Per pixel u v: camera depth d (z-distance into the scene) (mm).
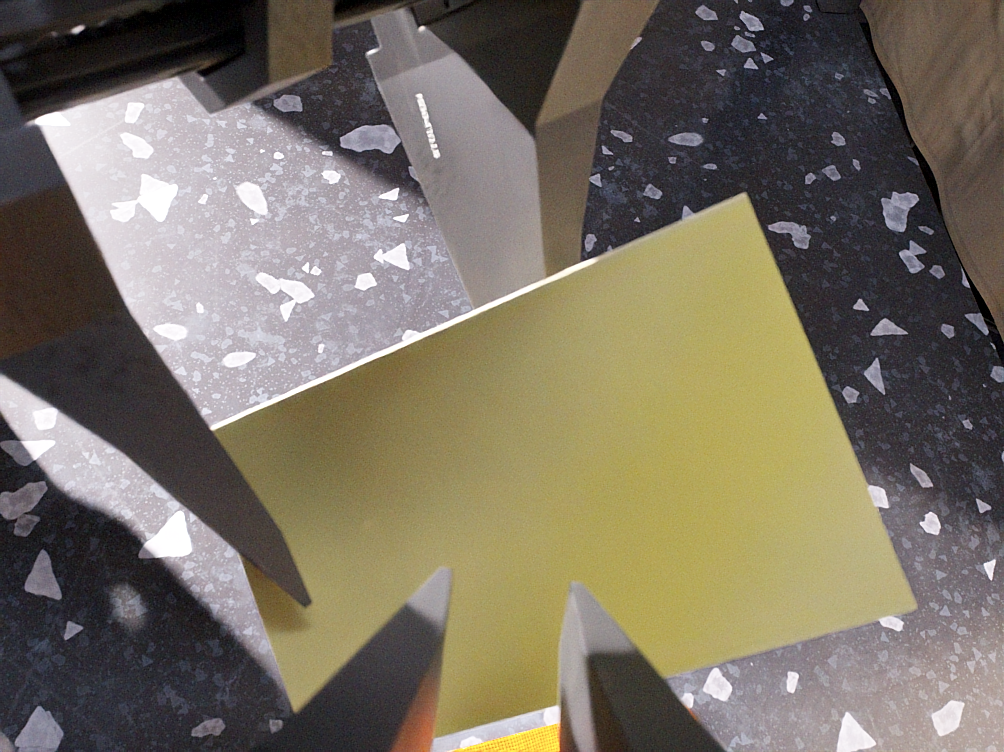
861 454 552
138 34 106
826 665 482
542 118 132
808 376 113
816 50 743
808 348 113
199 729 420
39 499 462
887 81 1906
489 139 143
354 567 136
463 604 130
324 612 138
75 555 451
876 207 662
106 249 543
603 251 601
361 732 68
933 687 485
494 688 129
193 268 546
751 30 743
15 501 460
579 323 123
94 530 459
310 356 528
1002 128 611
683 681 466
